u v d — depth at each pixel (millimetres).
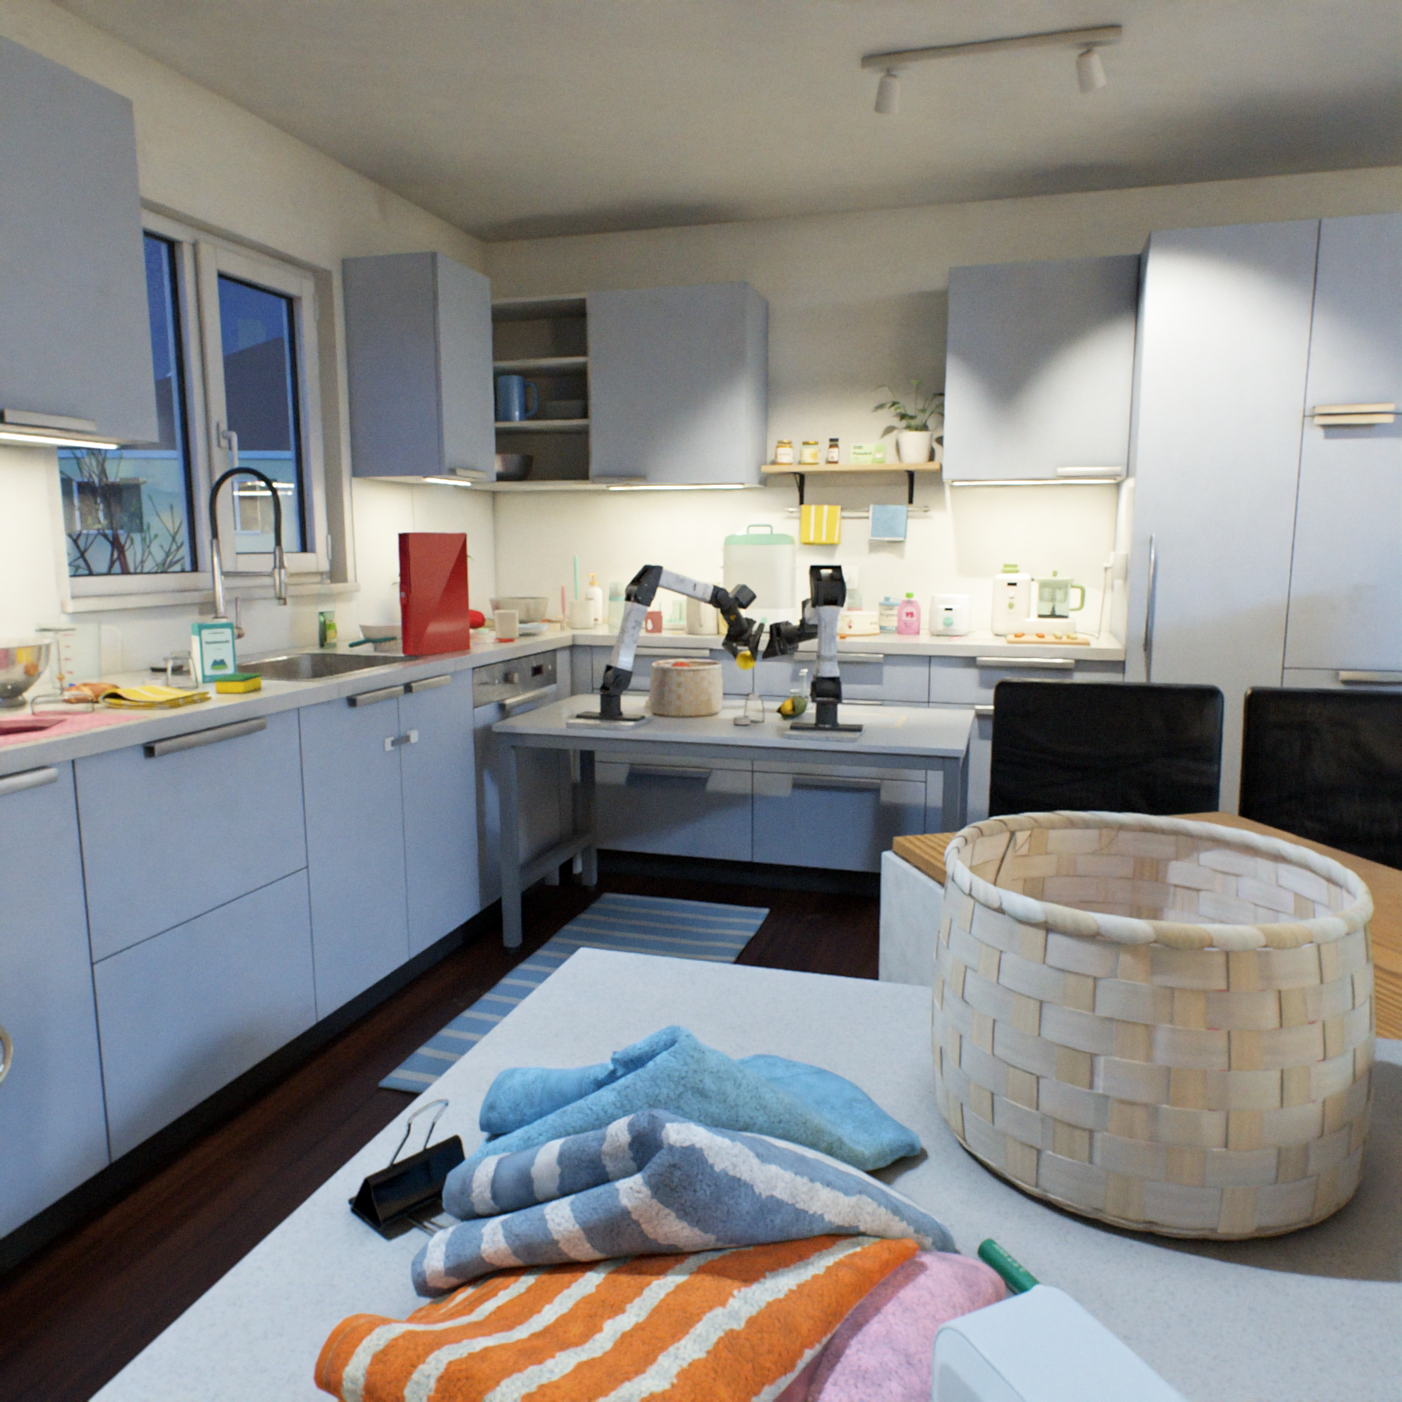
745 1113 495
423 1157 528
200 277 2950
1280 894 630
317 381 3444
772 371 4120
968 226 3850
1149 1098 489
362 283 3458
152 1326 1694
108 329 2183
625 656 3096
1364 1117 523
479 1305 399
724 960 3141
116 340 2203
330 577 3588
